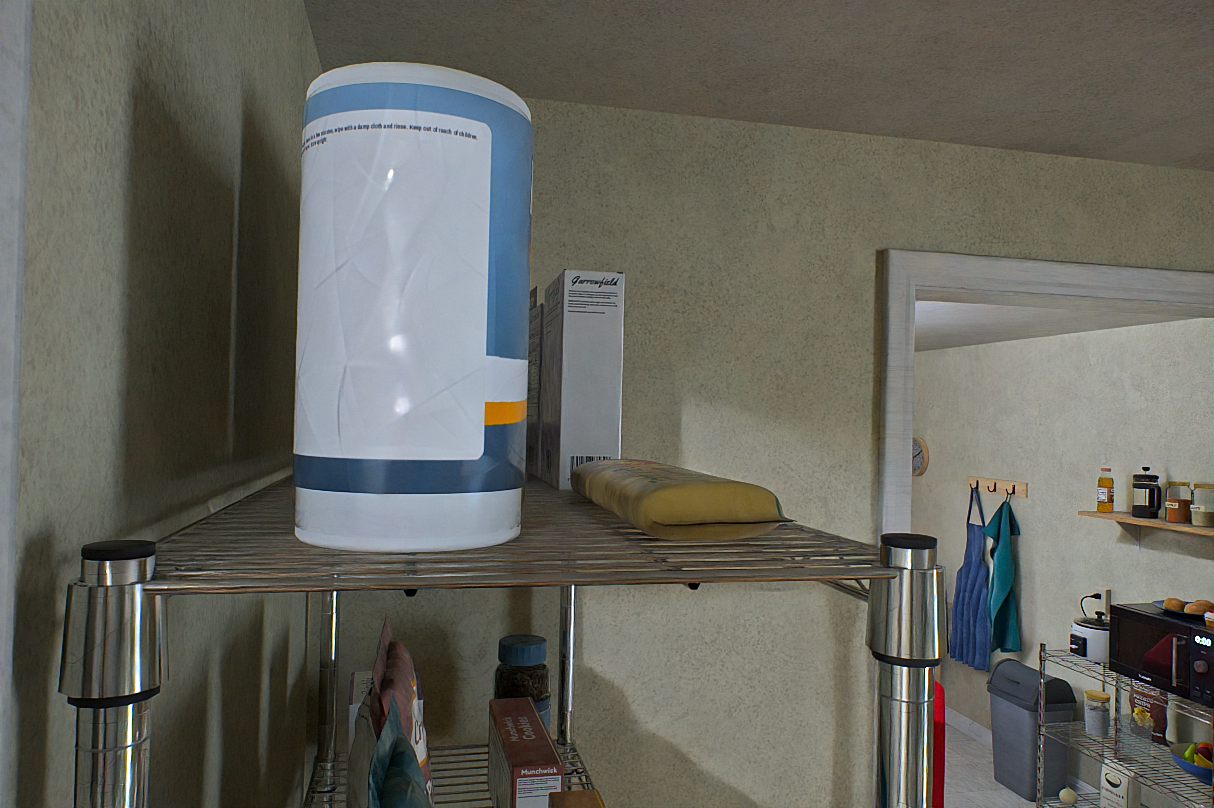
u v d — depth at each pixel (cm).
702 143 135.0
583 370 72.7
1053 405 446.0
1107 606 405.7
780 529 52.1
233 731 70.6
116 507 41.4
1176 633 321.5
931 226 144.1
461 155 39.1
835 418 140.0
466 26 105.4
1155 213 154.5
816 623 139.0
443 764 125.4
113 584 30.9
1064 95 122.9
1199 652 312.0
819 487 139.2
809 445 138.9
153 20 45.1
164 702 50.4
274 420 87.1
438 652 125.3
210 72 57.4
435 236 38.5
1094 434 418.6
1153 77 115.9
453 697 125.8
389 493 38.1
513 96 41.6
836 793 139.7
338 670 122.2
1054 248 149.6
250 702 77.9
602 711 130.9
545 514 56.0
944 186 144.7
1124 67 112.9
